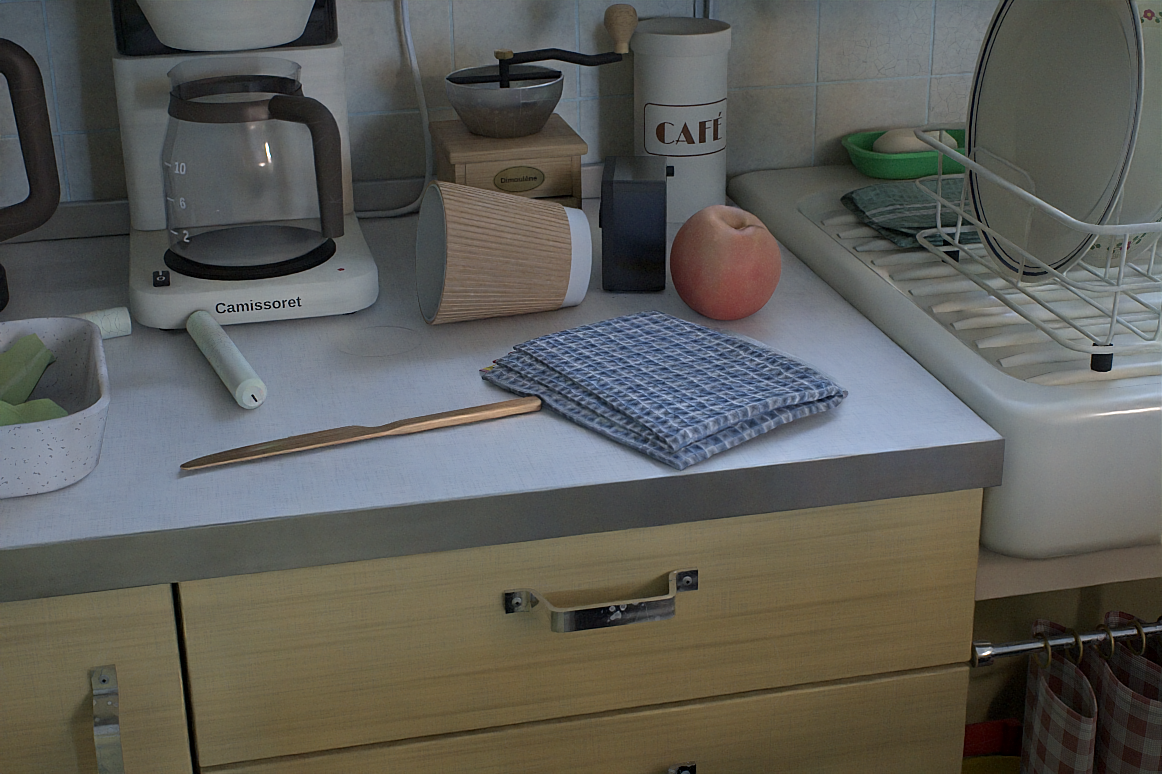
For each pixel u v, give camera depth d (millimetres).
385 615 1050
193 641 1028
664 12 1554
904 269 1387
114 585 981
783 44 1590
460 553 1046
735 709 1131
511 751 1105
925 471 1074
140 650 1022
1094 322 1197
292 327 1283
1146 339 1159
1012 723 1861
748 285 1248
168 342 1258
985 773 1544
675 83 1469
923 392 1149
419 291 1311
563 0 1530
